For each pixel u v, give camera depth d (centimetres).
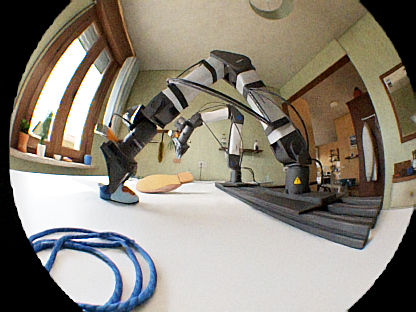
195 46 142.7
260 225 19.0
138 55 141.9
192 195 48.4
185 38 126.6
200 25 106.7
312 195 19.3
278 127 25.3
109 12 36.8
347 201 14.6
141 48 129.6
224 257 10.4
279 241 12.6
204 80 31.1
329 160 565.7
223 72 33.5
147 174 155.6
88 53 50.8
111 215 15.8
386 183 34.1
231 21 99.5
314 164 216.1
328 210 14.8
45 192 8.0
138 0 49.0
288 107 224.9
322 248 7.9
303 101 241.8
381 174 62.2
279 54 141.3
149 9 68.4
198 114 70.9
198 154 174.0
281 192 27.4
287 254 9.3
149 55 147.8
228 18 95.3
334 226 8.8
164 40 124.8
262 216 23.7
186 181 51.2
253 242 13.4
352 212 9.7
